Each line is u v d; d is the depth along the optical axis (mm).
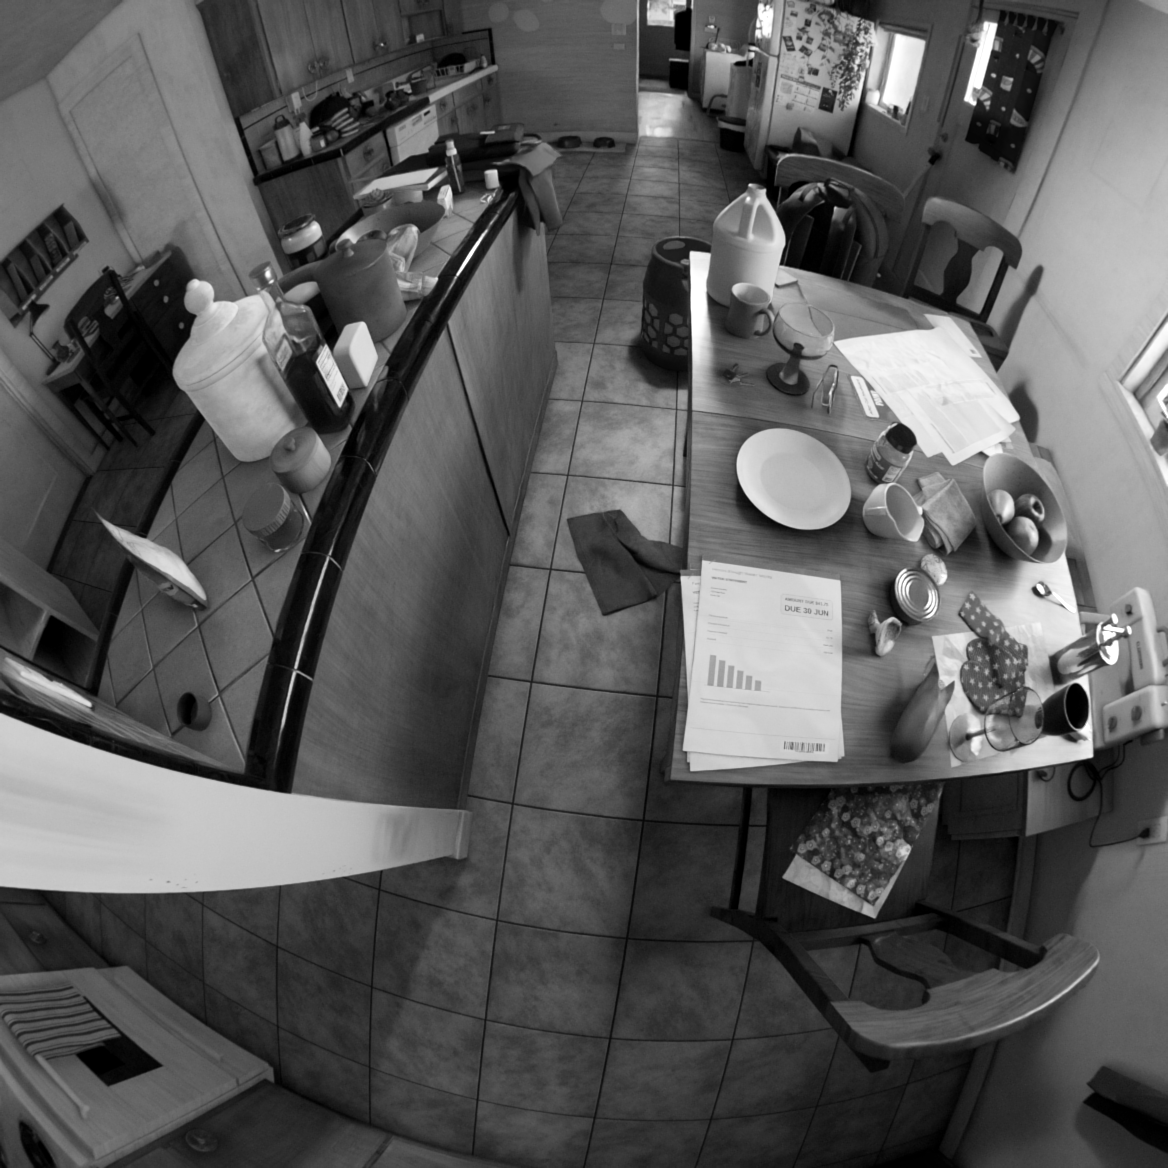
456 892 1180
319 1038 908
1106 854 689
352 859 633
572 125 3240
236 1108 504
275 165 1564
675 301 1628
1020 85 656
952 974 403
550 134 3331
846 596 722
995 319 1467
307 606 548
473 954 1098
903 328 1010
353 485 622
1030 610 697
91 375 1703
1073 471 1114
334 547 589
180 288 1911
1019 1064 543
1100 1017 386
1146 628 661
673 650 1471
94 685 493
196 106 982
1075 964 270
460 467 1061
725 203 2723
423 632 953
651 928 1135
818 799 862
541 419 1803
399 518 800
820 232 1095
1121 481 873
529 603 1540
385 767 797
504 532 1503
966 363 968
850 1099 775
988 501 696
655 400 1874
